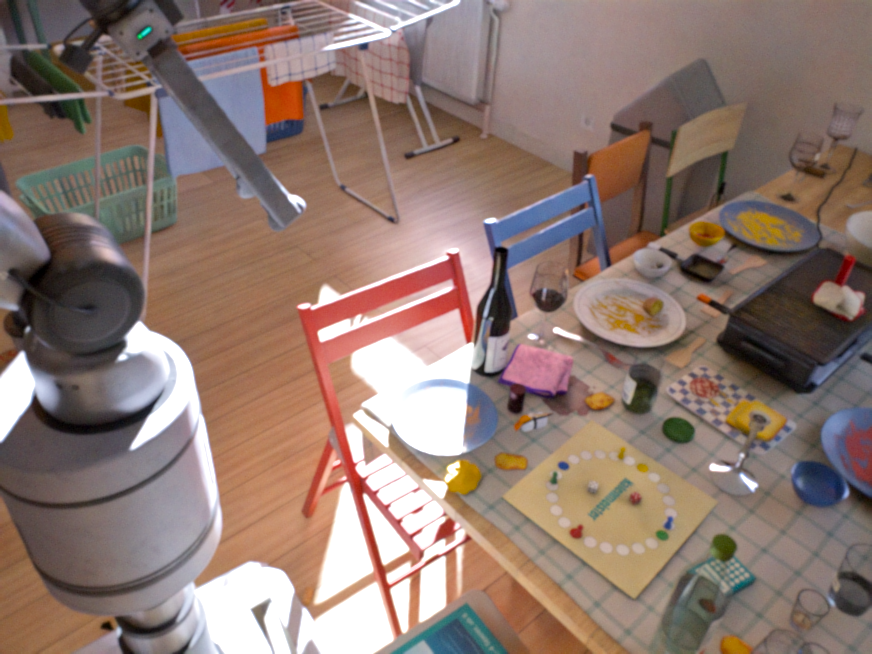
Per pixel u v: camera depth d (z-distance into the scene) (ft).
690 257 6.443
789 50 9.563
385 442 4.692
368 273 10.402
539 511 4.305
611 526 4.246
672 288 6.145
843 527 4.329
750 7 9.725
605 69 11.773
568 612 3.838
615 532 4.215
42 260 2.856
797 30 9.397
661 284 6.183
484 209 11.940
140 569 3.625
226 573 6.661
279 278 10.214
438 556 6.302
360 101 15.135
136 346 3.249
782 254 6.636
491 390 5.099
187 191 11.964
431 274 5.924
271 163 12.848
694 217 9.066
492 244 6.459
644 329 5.657
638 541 4.175
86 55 2.654
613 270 6.289
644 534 4.213
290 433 8.003
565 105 12.653
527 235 11.380
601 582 3.977
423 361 9.009
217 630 5.414
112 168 11.264
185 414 3.460
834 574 4.079
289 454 7.773
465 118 14.599
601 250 7.351
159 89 7.737
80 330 3.022
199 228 11.118
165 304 9.652
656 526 4.260
